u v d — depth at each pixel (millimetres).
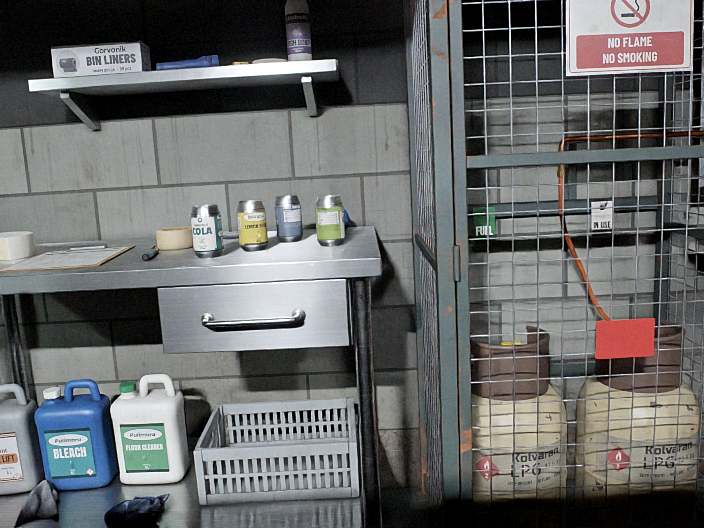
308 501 1557
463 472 1332
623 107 1805
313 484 1629
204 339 1321
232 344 1322
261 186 1862
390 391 1966
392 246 1887
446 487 1335
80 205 1881
